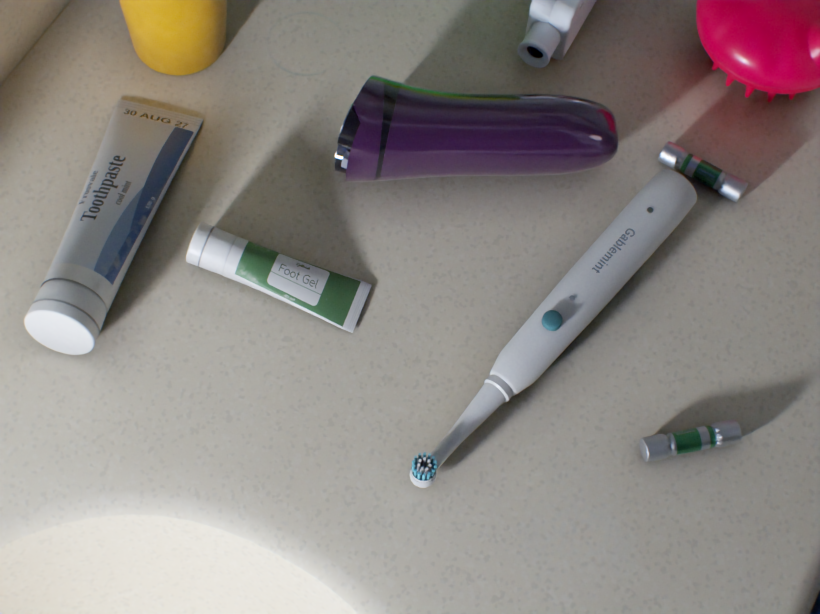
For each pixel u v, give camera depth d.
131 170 0.839
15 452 0.774
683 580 0.762
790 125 0.895
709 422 0.803
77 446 0.778
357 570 0.756
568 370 0.813
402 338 0.816
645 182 0.871
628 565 0.764
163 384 0.796
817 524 0.780
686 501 0.782
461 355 0.813
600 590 0.757
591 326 0.826
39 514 0.761
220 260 0.809
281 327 0.815
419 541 0.764
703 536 0.773
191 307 0.818
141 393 0.793
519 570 0.760
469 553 0.762
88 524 0.769
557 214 0.858
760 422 0.805
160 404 0.791
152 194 0.833
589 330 0.825
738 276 0.845
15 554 0.767
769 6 0.853
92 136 0.865
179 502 0.768
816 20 0.852
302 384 0.801
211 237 0.809
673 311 0.833
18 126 0.866
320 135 0.874
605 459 0.790
